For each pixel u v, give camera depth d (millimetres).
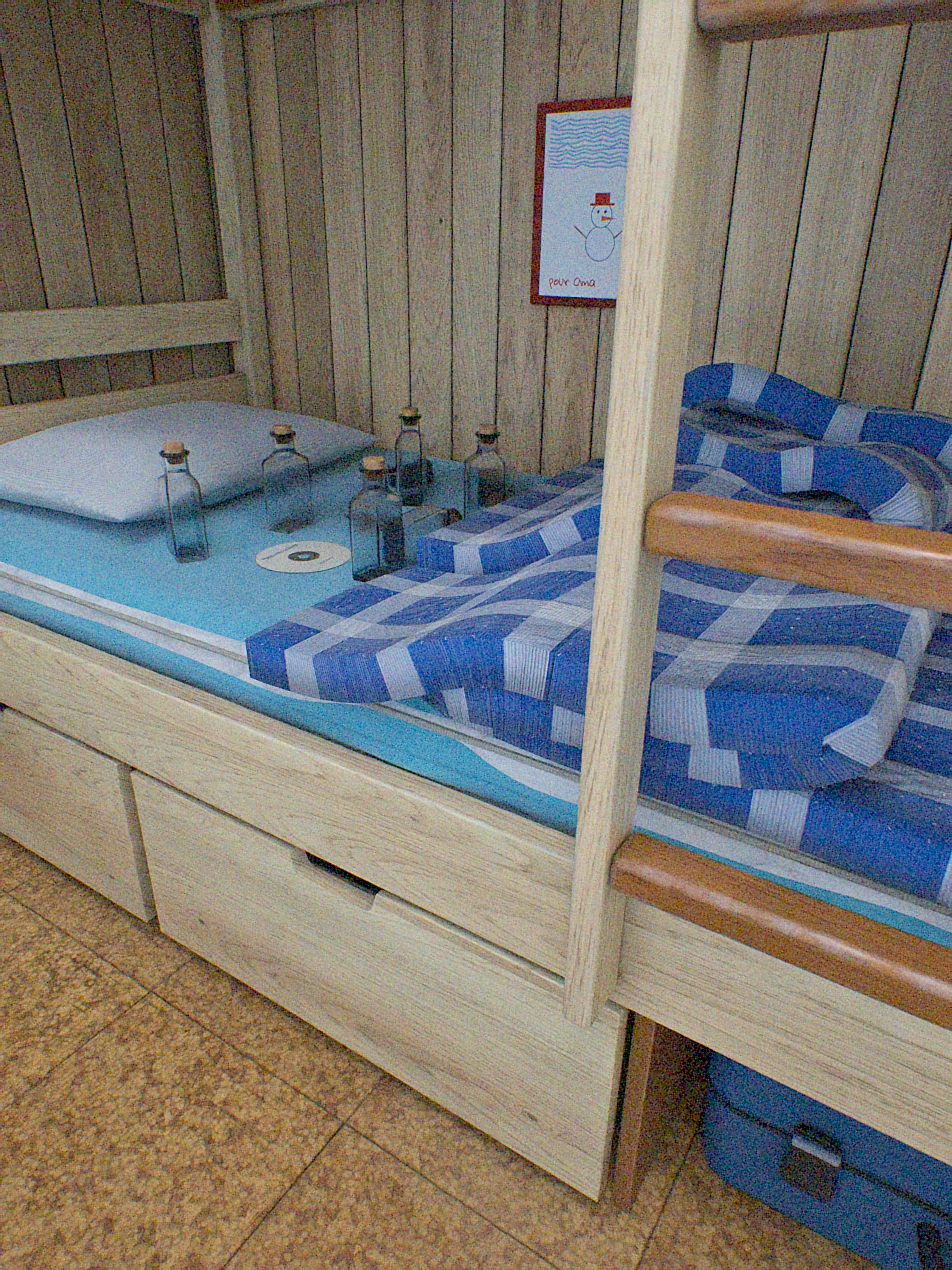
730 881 525
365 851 766
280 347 1783
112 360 1580
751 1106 735
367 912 794
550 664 593
